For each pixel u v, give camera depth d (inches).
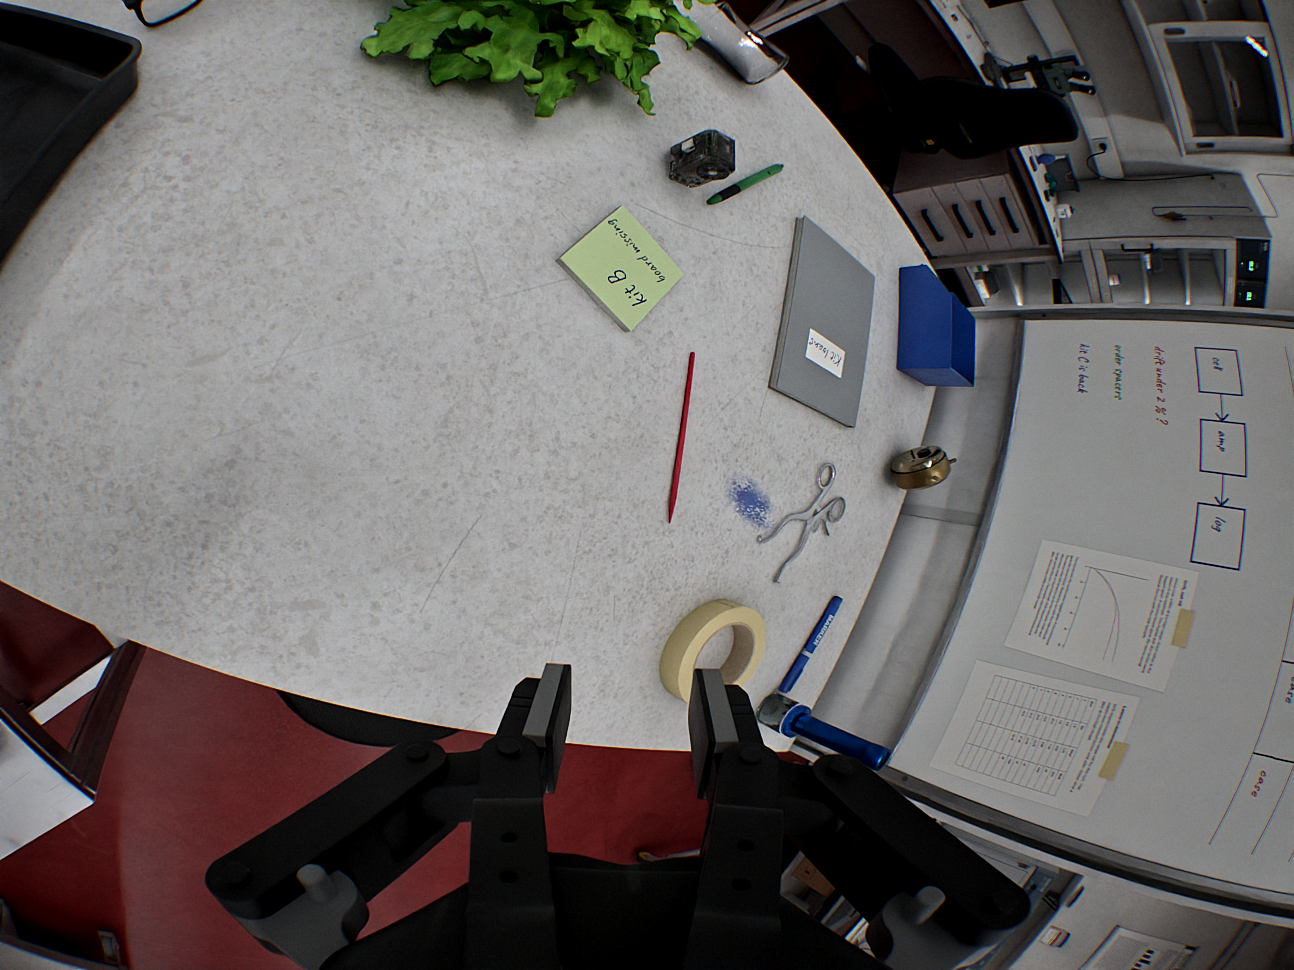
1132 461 16.55
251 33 7.17
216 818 32.07
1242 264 36.32
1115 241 54.00
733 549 18.15
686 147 13.67
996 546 20.82
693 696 5.31
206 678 32.36
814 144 18.67
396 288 10.93
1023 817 13.40
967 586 21.02
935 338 21.77
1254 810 5.13
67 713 24.88
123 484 8.15
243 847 2.29
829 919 45.82
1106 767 11.88
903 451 24.94
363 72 9.13
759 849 2.54
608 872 2.61
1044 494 19.82
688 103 14.63
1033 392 22.08
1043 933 39.70
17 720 10.66
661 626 16.76
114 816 26.08
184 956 26.66
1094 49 33.44
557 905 2.30
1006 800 14.43
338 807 2.92
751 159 16.54
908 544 25.20
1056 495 19.30
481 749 3.85
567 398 13.78
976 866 2.12
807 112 18.31
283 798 35.94
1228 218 34.49
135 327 7.84
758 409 17.94
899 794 3.05
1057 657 16.14
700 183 14.66
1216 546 11.87
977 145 45.58
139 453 8.30
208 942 29.03
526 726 4.28
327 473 10.71
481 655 13.34
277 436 9.99
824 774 3.44
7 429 6.35
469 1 8.79
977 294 88.72
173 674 30.76
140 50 4.86
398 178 10.38
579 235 13.25
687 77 14.46
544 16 9.08
